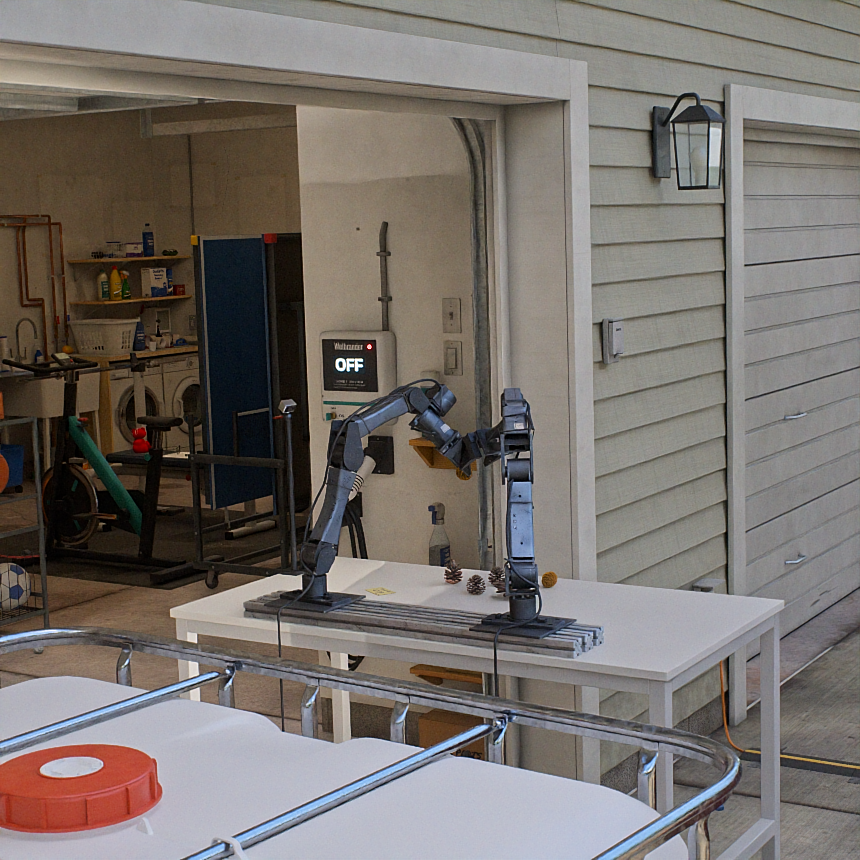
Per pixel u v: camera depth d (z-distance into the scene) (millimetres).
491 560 4873
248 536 9631
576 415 4616
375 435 5567
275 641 4184
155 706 2235
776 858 4294
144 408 10466
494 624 3873
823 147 7102
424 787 1878
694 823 1722
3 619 7226
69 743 2083
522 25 4319
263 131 12656
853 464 7651
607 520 4905
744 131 6172
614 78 4801
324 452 5701
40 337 12321
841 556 7555
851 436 7608
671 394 5267
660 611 4154
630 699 5092
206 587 8309
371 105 4050
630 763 5146
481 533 4873
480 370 4811
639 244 5018
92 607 7941
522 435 4012
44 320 12271
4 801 1759
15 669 6842
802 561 7094
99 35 2938
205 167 13004
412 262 5410
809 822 4841
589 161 4680
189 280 13237
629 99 4916
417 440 5328
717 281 5559
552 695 4769
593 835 1751
